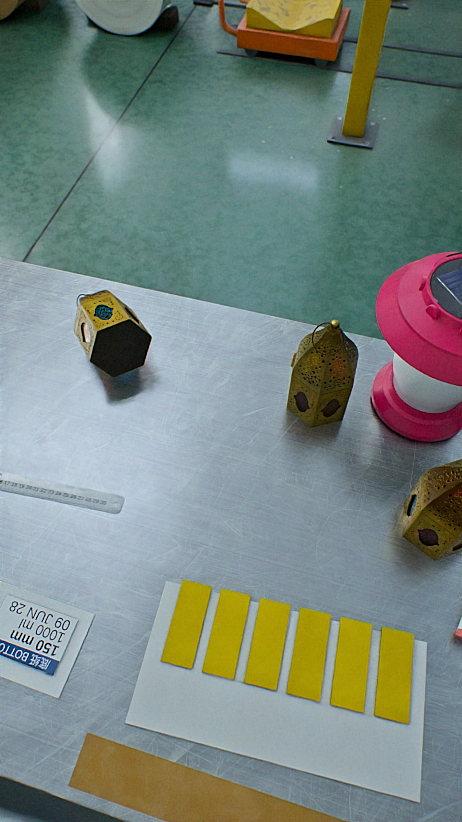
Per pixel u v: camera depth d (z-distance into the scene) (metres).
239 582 0.674
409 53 2.962
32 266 0.951
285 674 0.618
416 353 0.620
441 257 0.673
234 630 0.640
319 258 2.164
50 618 0.649
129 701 0.608
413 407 0.755
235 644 0.632
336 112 2.678
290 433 0.781
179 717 0.596
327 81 2.820
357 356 0.729
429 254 2.175
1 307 0.903
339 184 2.397
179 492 0.735
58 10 3.210
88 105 2.708
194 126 2.618
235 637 0.636
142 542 0.700
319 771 0.571
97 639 0.641
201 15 3.179
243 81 2.820
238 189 2.380
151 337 0.790
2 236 2.228
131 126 2.618
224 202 2.336
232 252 2.181
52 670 0.620
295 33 2.793
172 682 0.614
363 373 0.835
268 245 2.202
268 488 0.738
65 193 2.366
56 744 0.587
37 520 0.715
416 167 2.458
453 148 2.530
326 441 0.775
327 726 0.592
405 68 2.884
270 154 2.506
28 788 0.806
